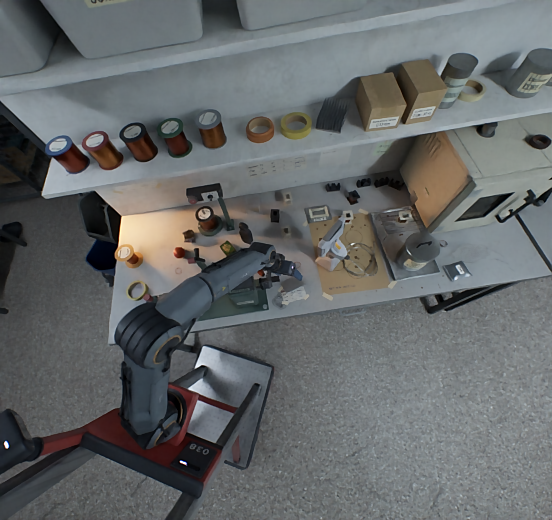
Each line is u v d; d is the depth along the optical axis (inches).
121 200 51.81
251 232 47.68
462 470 61.23
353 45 32.49
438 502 59.33
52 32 23.95
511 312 74.39
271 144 36.06
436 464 62.10
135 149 34.92
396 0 22.18
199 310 22.47
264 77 34.48
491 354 70.52
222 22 23.23
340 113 35.41
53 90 32.44
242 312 44.65
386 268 46.15
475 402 66.43
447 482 60.60
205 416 63.84
